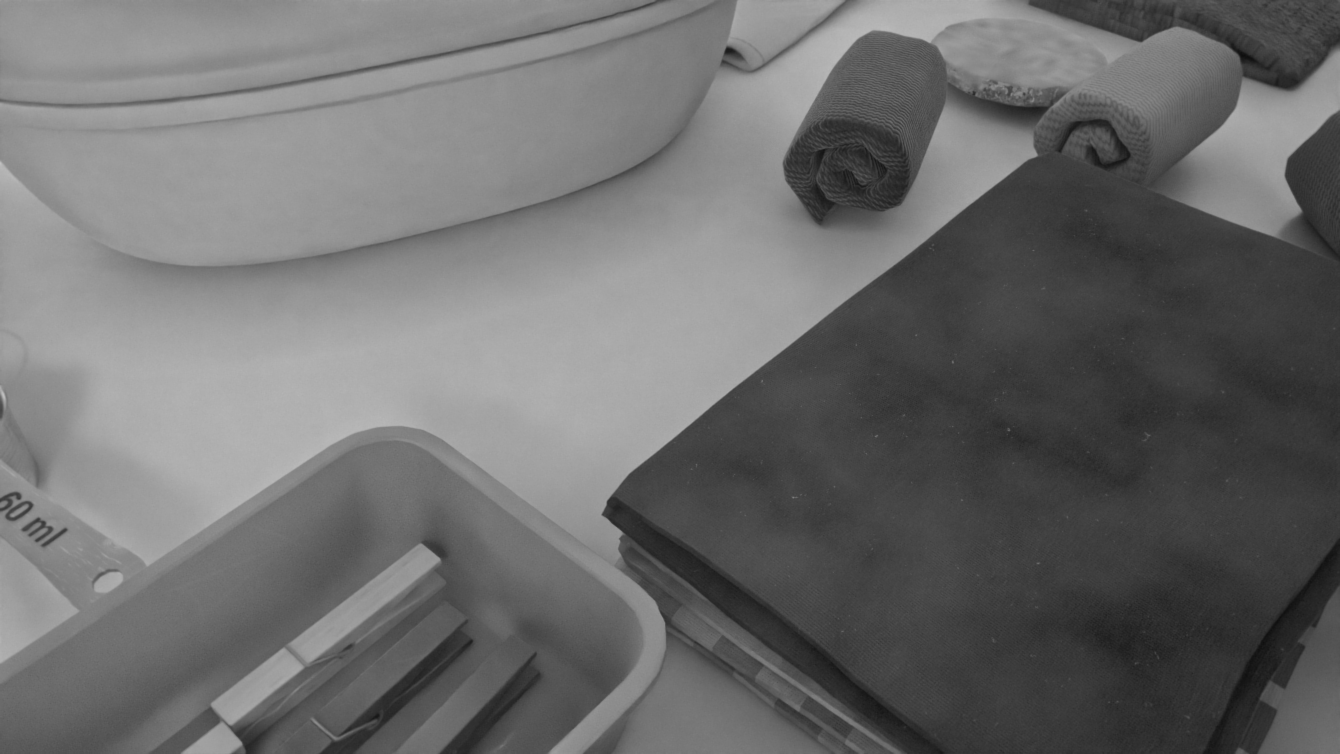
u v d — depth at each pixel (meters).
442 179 0.437
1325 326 0.358
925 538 0.301
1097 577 0.290
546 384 0.413
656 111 0.476
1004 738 0.259
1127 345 0.354
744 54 0.581
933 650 0.276
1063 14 0.631
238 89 0.376
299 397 0.409
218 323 0.440
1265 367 0.346
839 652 0.278
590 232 0.483
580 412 0.403
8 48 0.368
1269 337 0.355
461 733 0.294
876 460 0.320
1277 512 0.304
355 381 0.415
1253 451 0.319
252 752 0.303
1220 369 0.346
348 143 0.407
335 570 0.340
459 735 0.294
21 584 0.349
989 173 0.515
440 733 0.293
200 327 0.438
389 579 0.329
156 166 0.400
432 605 0.337
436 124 0.415
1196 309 0.366
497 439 0.393
